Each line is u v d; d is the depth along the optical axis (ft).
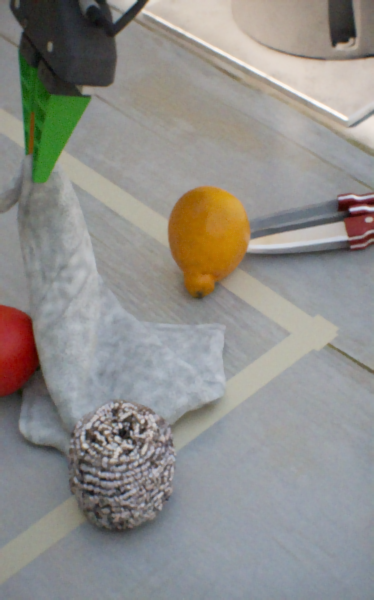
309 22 4.384
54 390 3.200
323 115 4.234
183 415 3.299
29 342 3.291
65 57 2.844
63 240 3.192
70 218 3.185
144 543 3.012
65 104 2.985
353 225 3.689
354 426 3.223
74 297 3.205
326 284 3.622
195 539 3.008
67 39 2.844
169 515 3.067
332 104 4.216
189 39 4.628
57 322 3.208
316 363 3.397
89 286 3.235
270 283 3.646
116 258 3.787
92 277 3.246
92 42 2.863
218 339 3.424
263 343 3.470
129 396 3.249
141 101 4.390
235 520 3.038
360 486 3.081
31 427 3.248
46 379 3.229
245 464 3.162
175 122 4.279
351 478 3.101
